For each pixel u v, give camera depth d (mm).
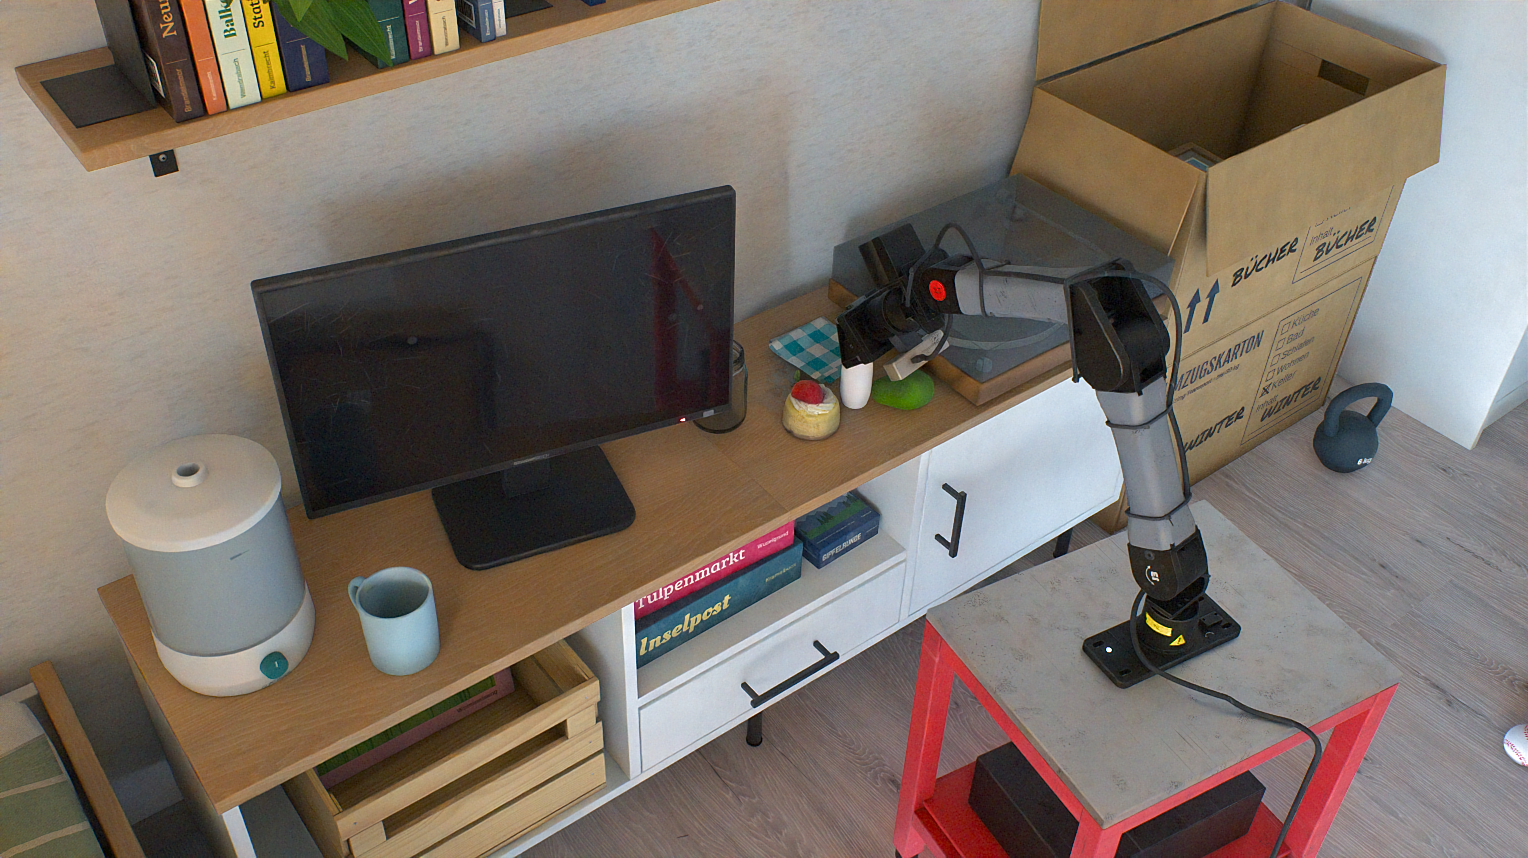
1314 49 2553
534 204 1797
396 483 1638
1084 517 2338
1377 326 2802
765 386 1983
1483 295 2595
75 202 1429
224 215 1538
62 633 1691
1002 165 2375
